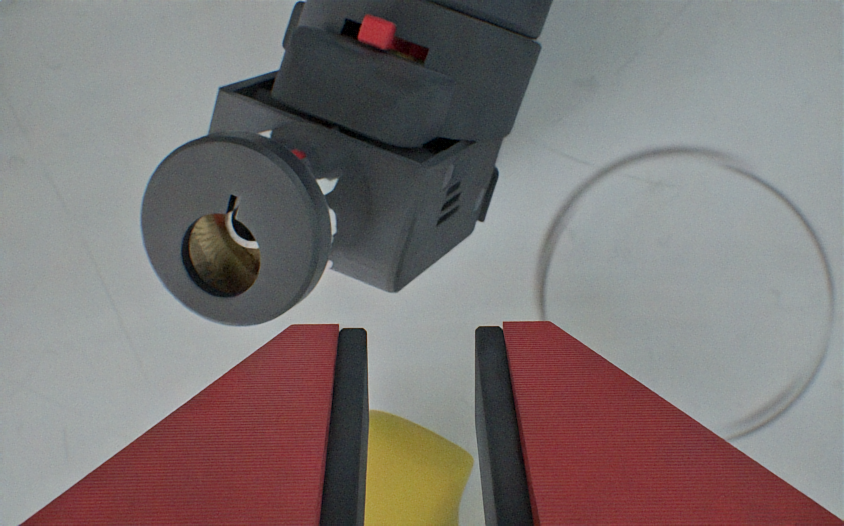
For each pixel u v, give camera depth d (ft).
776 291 0.926
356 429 0.293
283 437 0.281
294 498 0.257
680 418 0.289
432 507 0.928
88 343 1.045
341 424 0.295
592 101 0.945
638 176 0.941
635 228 0.944
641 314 0.947
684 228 0.937
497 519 0.262
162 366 1.032
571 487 0.260
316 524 0.253
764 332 0.929
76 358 1.048
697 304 0.938
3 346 1.061
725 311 0.934
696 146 0.931
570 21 0.944
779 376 0.929
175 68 1.013
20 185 1.048
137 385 1.038
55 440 1.056
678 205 0.936
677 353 0.943
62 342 1.049
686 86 0.930
